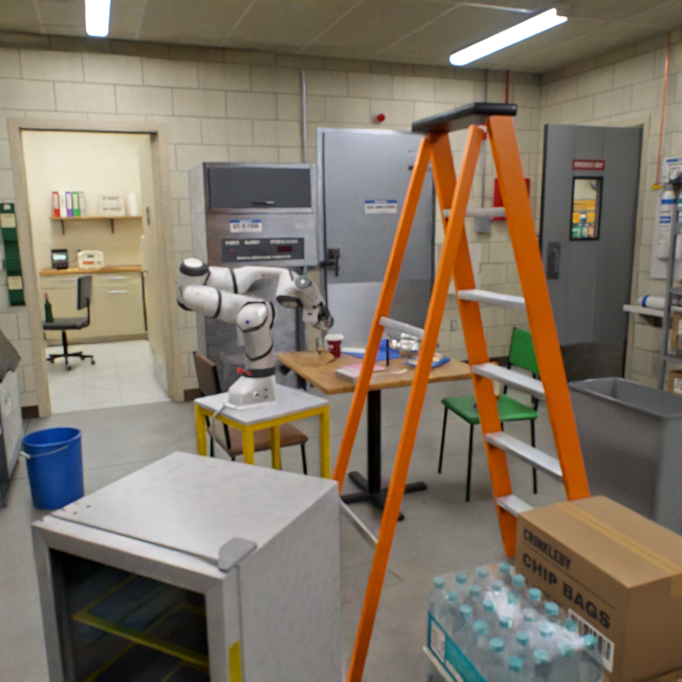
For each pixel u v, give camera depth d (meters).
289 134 5.137
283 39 4.627
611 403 2.455
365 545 2.883
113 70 4.606
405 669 2.089
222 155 4.981
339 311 5.524
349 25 4.314
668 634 1.479
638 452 2.357
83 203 7.668
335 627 1.530
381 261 5.583
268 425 2.308
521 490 3.436
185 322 5.110
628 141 4.823
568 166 4.672
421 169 2.163
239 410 2.368
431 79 5.484
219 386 2.782
